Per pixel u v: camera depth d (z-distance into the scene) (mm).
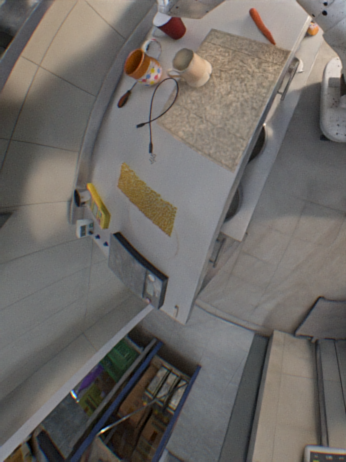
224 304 569
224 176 353
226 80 447
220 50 485
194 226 292
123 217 253
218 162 362
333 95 1132
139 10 462
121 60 434
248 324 470
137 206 279
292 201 1045
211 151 372
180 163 356
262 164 1004
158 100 420
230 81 446
